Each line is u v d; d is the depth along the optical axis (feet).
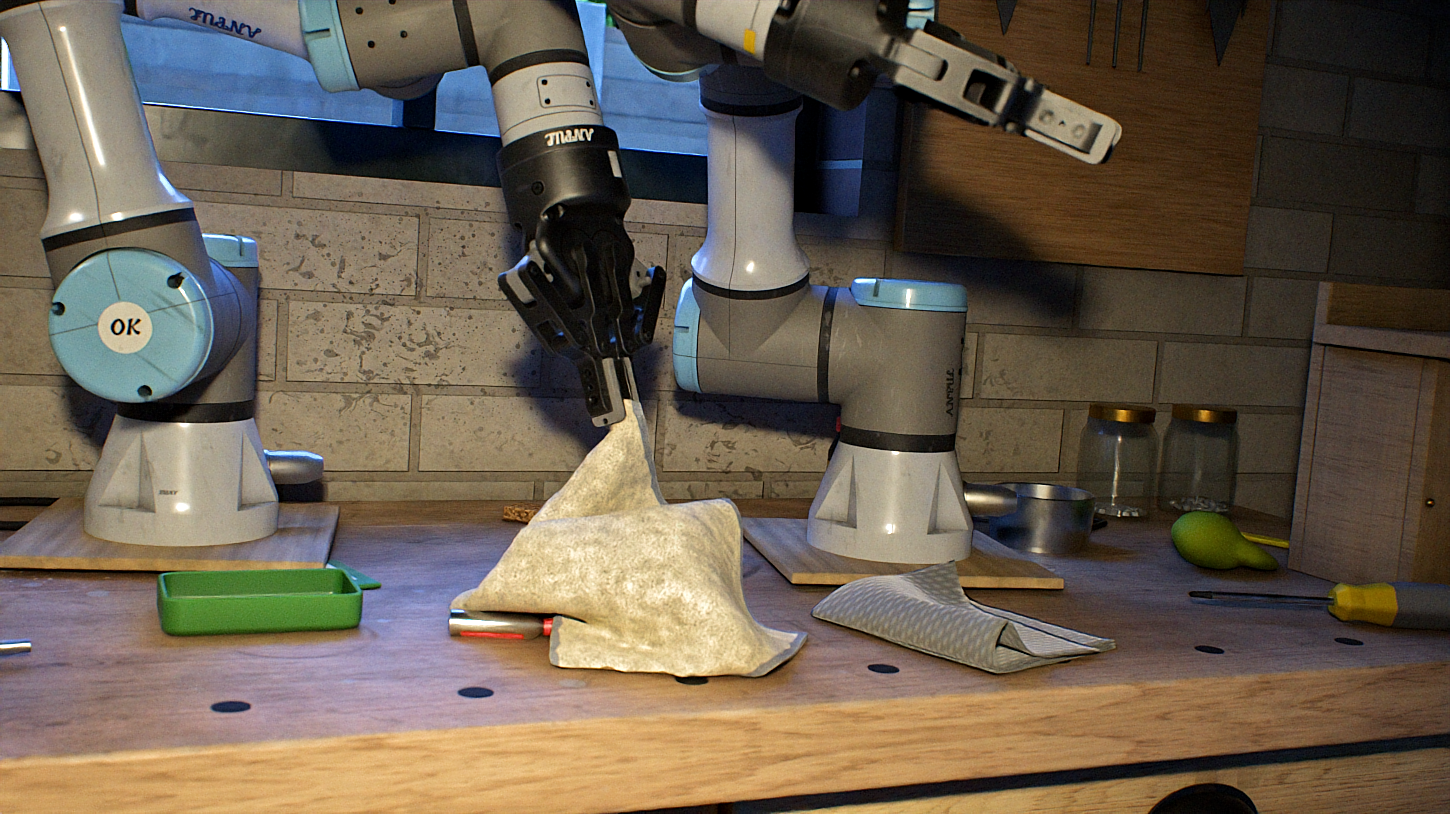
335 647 2.769
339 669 2.637
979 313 4.967
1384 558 3.856
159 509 3.293
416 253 4.202
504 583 2.823
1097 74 4.958
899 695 2.716
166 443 3.322
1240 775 3.293
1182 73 5.094
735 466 4.684
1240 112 5.214
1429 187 5.693
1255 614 3.572
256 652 2.704
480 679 2.637
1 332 3.810
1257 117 5.247
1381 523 3.867
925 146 4.736
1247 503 5.539
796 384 3.759
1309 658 3.190
